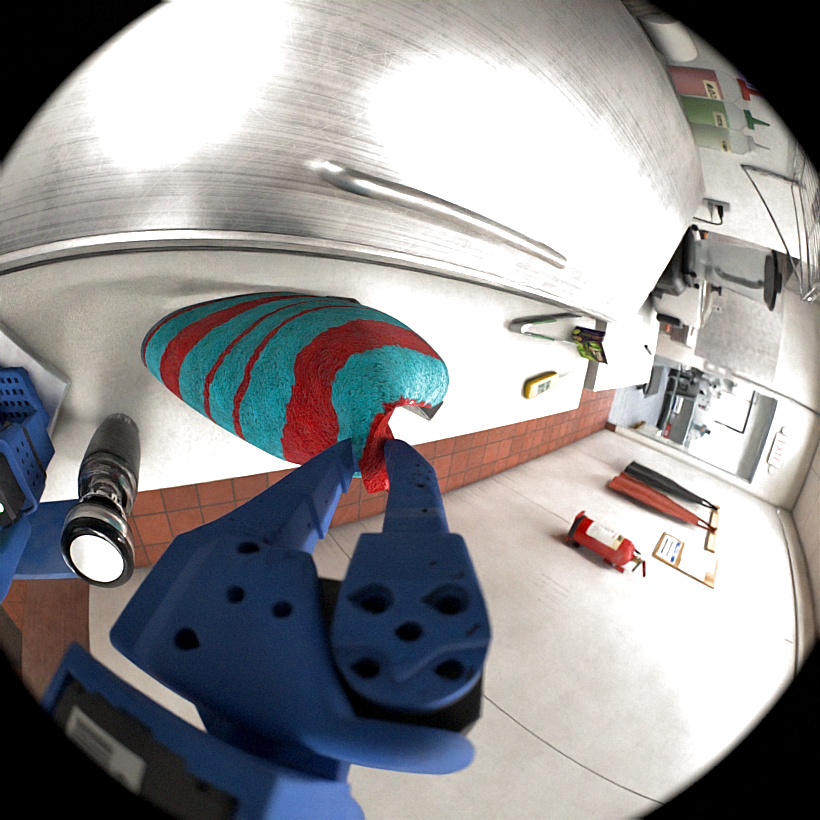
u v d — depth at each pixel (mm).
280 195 174
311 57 108
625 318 596
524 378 575
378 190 161
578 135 222
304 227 200
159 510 1033
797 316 1515
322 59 112
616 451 3033
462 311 435
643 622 1024
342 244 229
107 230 121
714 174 467
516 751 566
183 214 147
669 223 415
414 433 453
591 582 1323
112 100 63
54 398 167
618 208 329
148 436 249
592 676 813
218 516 1206
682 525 1749
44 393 158
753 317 2019
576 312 637
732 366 2329
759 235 588
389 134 172
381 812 364
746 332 2126
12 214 58
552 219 299
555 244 331
